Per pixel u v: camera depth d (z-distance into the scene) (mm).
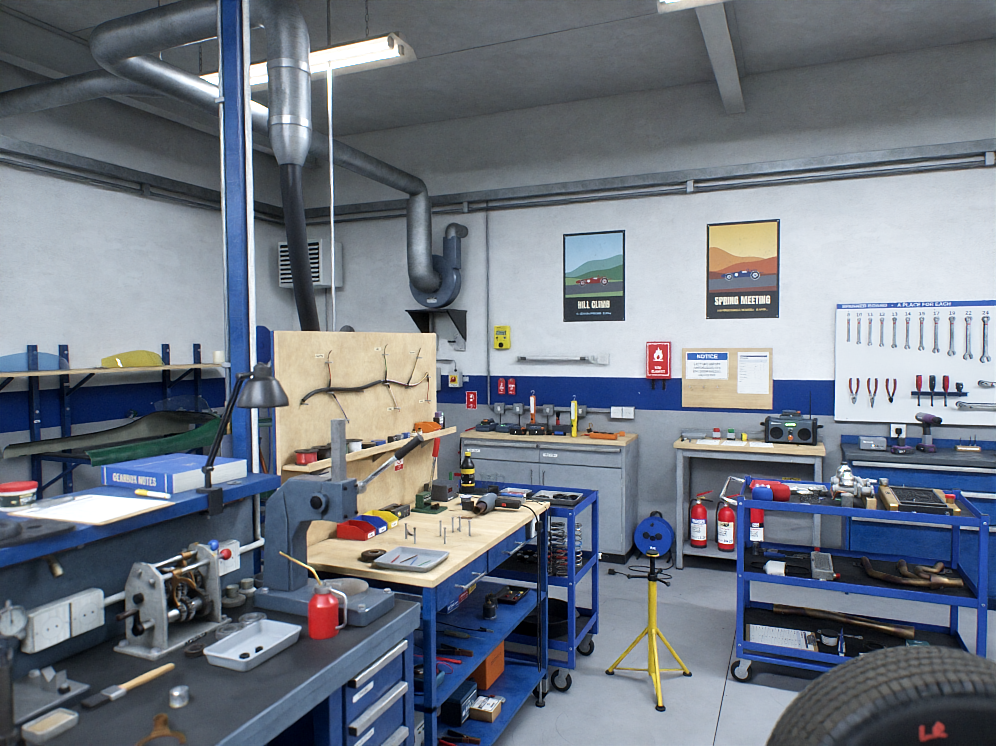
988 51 4361
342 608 1865
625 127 5282
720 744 2770
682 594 4406
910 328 4563
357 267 6295
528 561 3491
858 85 4653
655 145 5199
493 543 2514
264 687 1527
